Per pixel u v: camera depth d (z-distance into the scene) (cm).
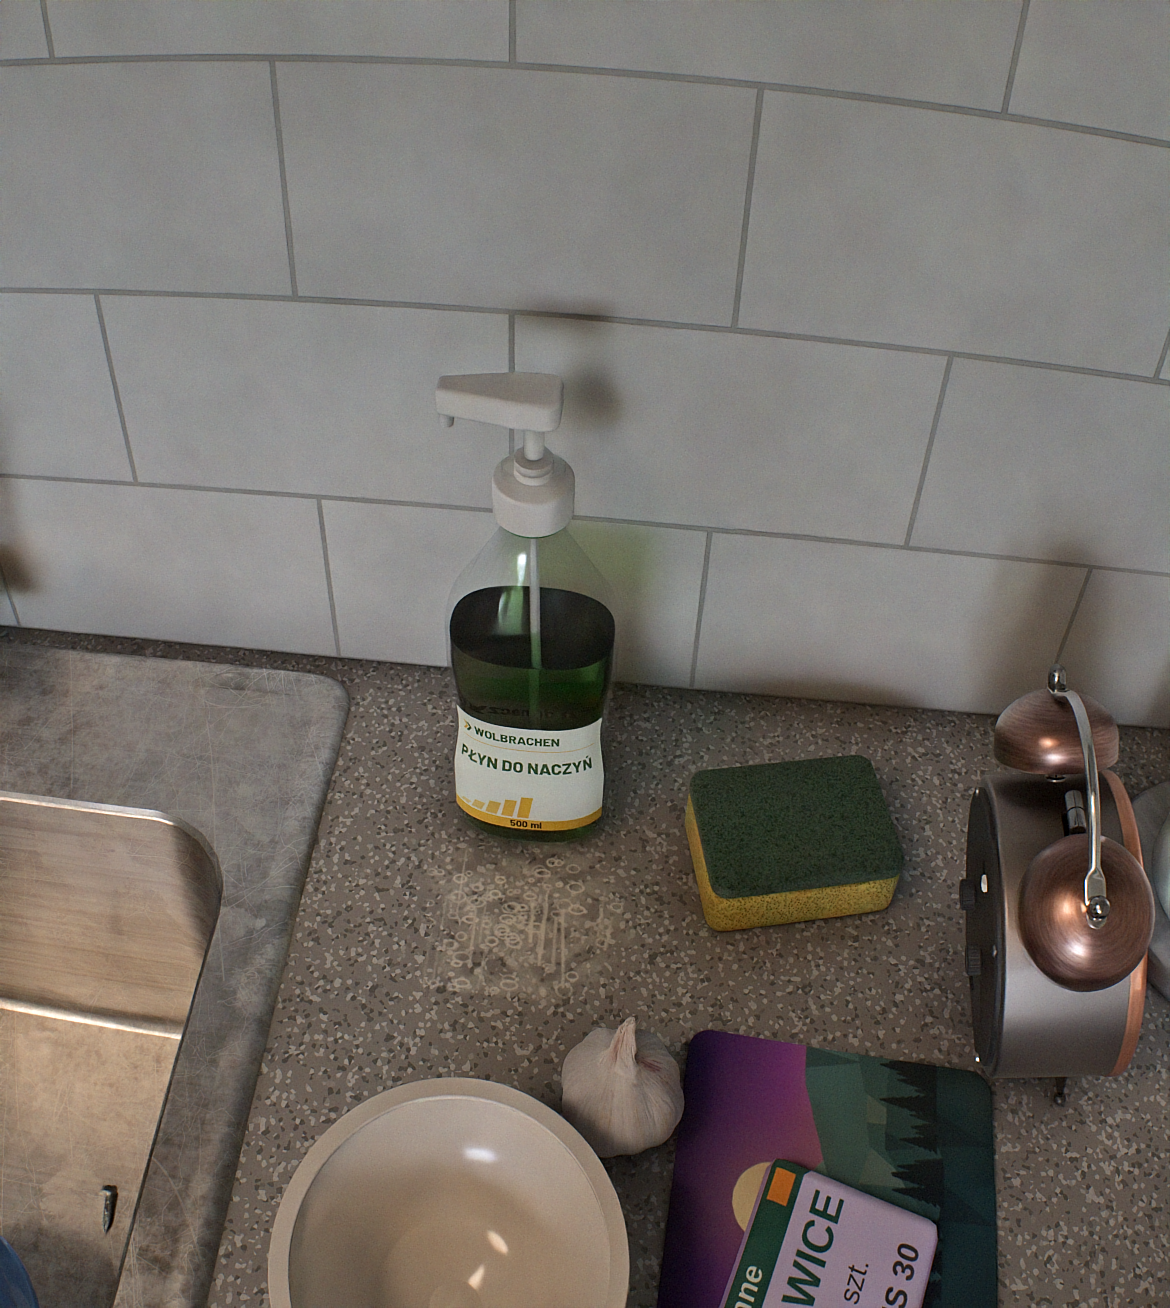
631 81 44.8
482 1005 51.8
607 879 56.7
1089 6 41.3
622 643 63.4
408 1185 43.4
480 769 54.5
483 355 53.0
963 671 63.1
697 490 56.9
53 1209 60.1
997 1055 44.8
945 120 44.8
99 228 49.8
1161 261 47.5
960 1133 48.3
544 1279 42.1
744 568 59.7
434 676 65.0
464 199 48.3
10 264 51.0
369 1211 42.4
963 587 59.5
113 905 61.9
